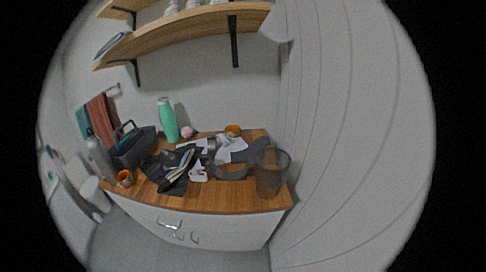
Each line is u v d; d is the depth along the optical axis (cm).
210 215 30.2
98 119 49.3
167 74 48.7
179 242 61.4
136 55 36.9
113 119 53.6
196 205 28.3
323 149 25.0
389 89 6.0
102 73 40.9
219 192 32.0
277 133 63.4
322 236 19.3
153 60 44.2
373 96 9.5
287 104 46.4
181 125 62.5
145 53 40.1
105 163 27.0
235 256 68.6
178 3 29.6
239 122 62.0
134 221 84.4
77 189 49.6
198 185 34.3
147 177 35.2
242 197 30.3
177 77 49.9
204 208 27.6
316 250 19.3
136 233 72.8
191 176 34.4
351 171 15.3
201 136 59.9
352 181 14.7
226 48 44.2
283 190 30.8
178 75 49.4
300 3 17.4
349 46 10.9
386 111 7.5
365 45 7.4
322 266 13.6
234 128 61.2
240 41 42.6
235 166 40.8
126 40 20.0
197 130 64.1
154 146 54.2
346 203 15.0
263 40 42.1
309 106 30.2
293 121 42.3
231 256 68.7
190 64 47.2
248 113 59.6
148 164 42.1
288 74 40.9
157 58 44.0
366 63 8.9
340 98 17.6
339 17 9.2
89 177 73.9
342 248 11.0
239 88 53.5
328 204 20.7
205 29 32.4
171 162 38.6
